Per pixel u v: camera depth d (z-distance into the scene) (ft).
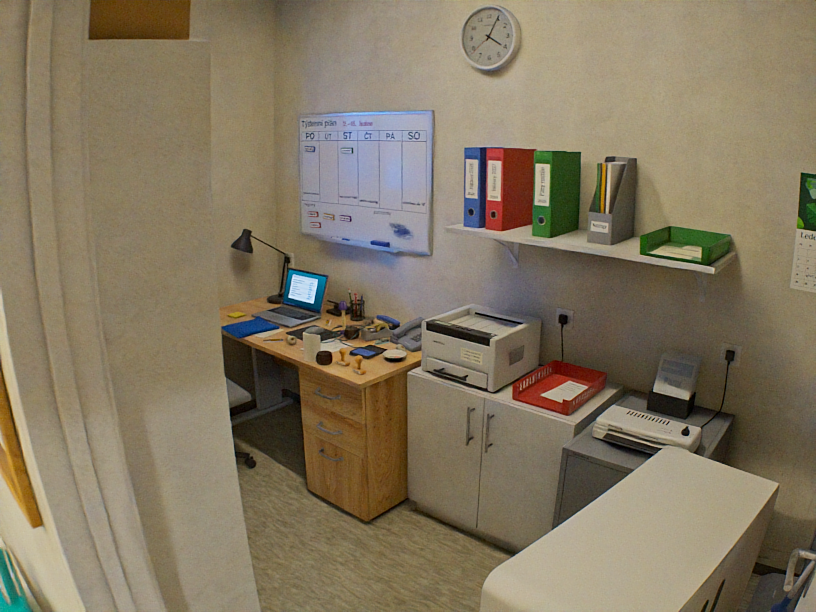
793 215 6.294
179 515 3.654
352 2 10.182
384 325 10.138
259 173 12.144
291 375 13.323
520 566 3.941
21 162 1.928
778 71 6.030
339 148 10.993
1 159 1.862
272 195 12.488
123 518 2.471
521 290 9.116
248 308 11.748
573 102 7.962
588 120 7.876
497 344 7.897
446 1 8.928
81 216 2.162
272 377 12.726
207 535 3.844
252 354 12.374
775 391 6.782
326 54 10.836
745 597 6.738
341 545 8.521
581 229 8.241
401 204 10.280
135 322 3.268
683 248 6.951
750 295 6.847
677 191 7.260
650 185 7.491
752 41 6.152
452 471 8.601
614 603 3.480
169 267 3.384
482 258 9.471
